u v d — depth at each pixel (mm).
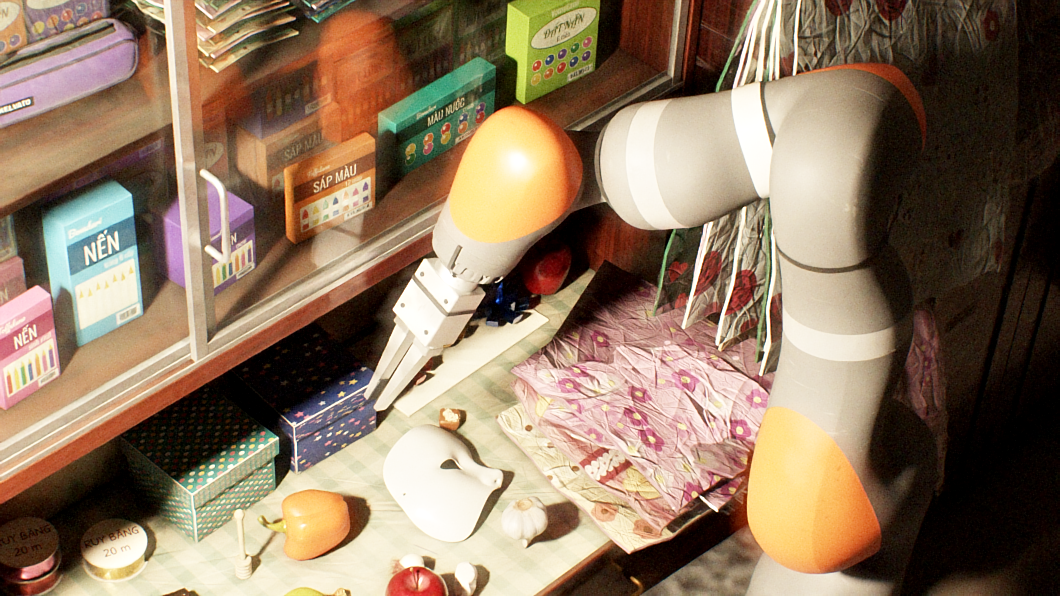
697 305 2646
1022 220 3425
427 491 2673
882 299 2173
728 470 2677
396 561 2606
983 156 2731
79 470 2662
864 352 2208
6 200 2044
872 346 2206
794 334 2238
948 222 2719
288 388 2723
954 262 2762
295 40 2259
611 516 2688
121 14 2283
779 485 2284
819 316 2192
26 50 2136
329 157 2437
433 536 2665
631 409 2691
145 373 2289
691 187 2190
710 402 2756
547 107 2692
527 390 2775
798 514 2279
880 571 2435
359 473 2746
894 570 2441
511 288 2970
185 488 2588
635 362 2774
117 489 2709
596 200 2412
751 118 2185
